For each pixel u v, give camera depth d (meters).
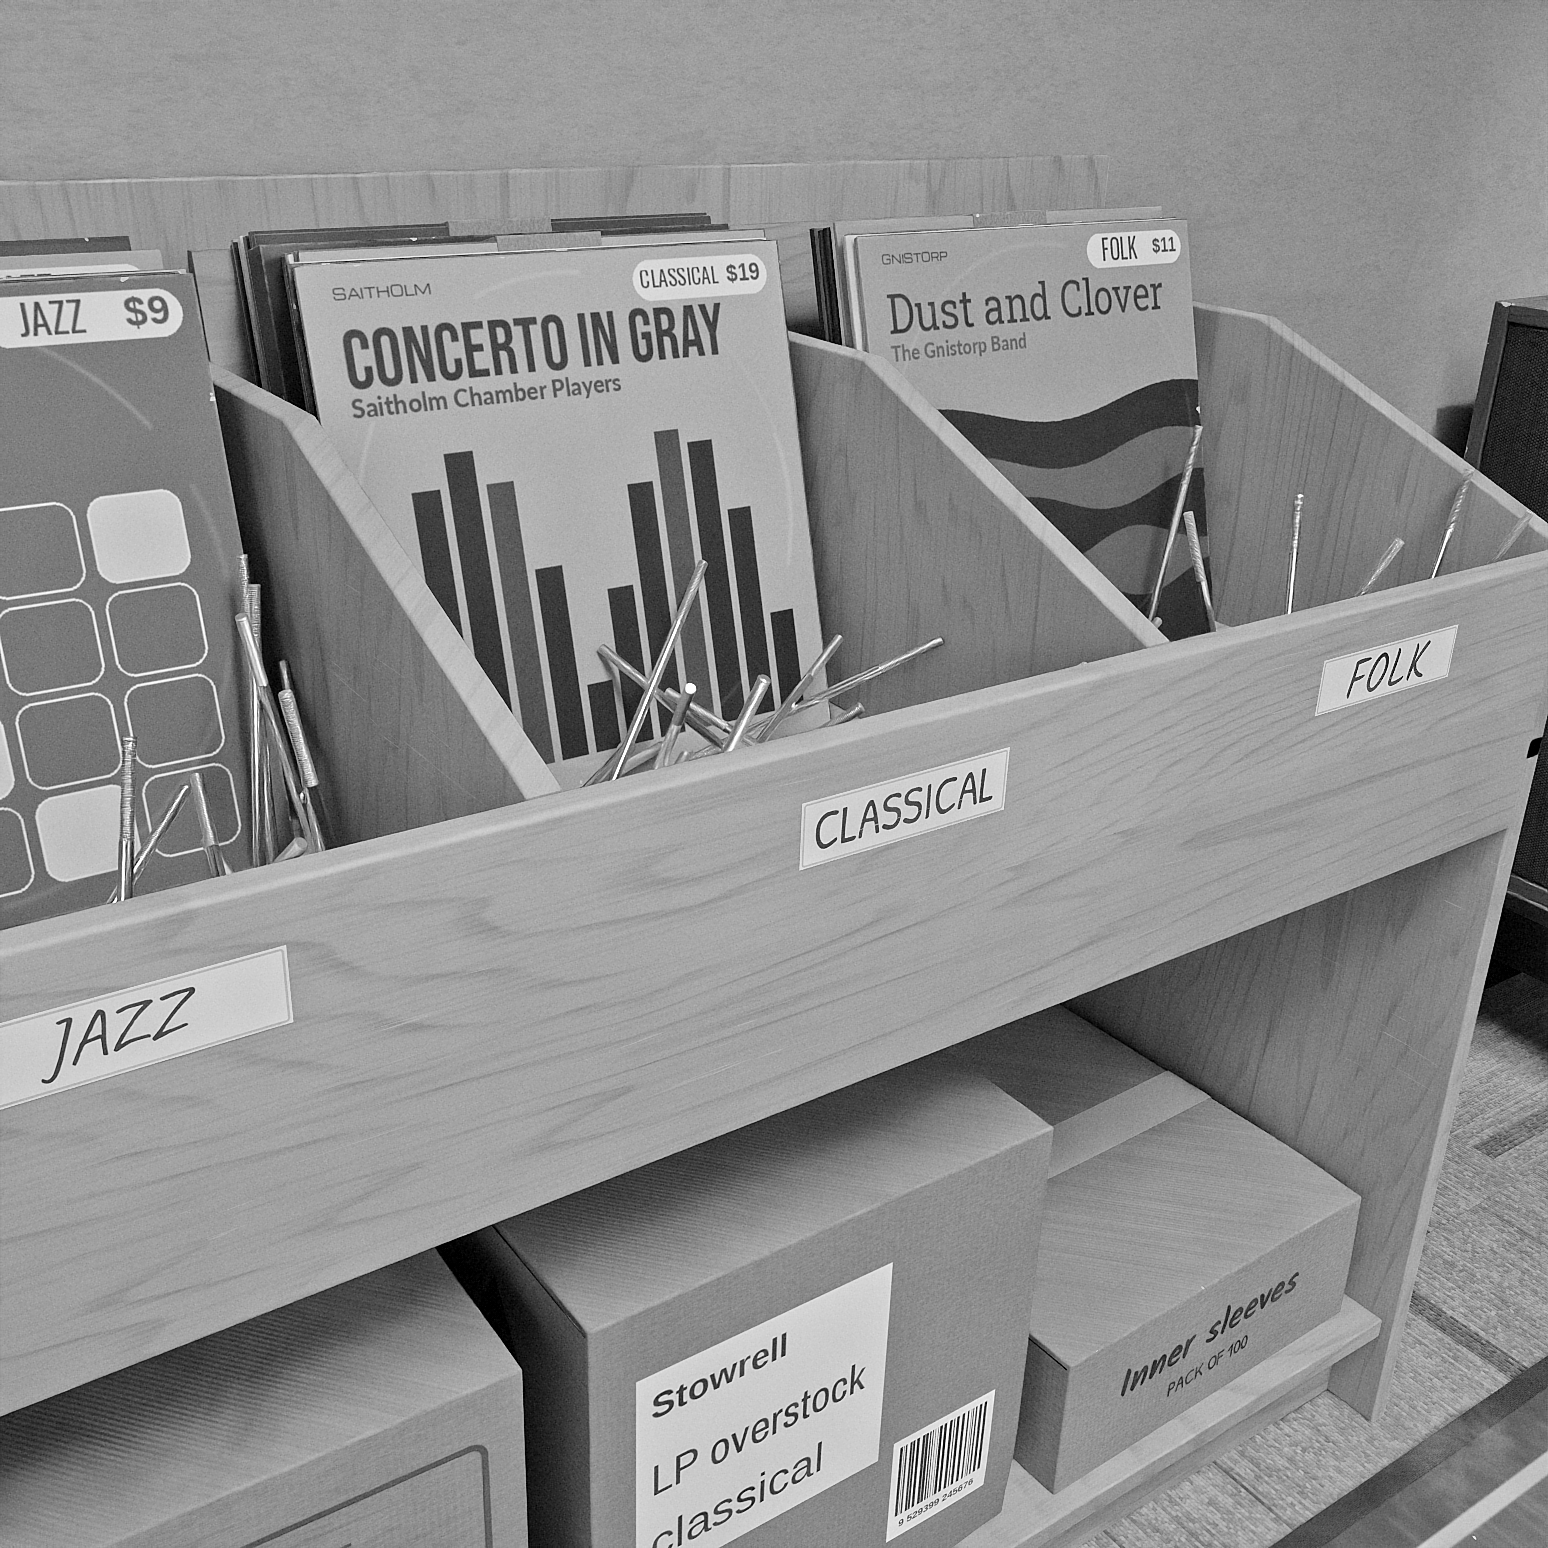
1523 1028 1.991
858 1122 1.054
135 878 0.772
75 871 0.880
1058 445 1.236
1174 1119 1.425
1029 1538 1.176
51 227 0.952
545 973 0.740
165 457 0.885
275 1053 0.675
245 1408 0.825
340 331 0.931
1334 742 1.031
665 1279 0.918
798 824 0.796
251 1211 0.694
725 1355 0.948
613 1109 0.792
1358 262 1.662
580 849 0.727
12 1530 0.758
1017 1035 1.535
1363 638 1.011
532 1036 0.748
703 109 1.195
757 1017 0.826
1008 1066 1.490
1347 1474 1.368
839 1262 0.982
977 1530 1.178
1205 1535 1.308
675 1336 0.919
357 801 0.901
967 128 1.333
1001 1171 1.039
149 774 0.896
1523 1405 1.436
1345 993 1.346
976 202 1.323
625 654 1.051
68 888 0.879
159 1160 0.661
